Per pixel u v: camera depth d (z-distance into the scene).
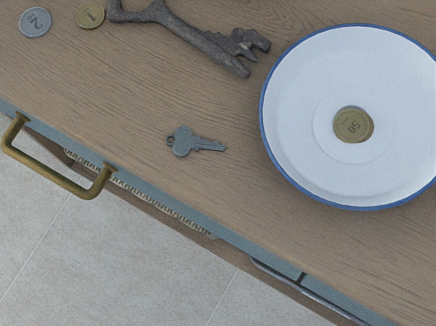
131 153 0.395
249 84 0.403
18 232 1.238
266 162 0.386
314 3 0.417
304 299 0.982
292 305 1.155
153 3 0.417
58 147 0.997
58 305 1.189
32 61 0.420
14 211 1.252
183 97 0.404
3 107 0.551
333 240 0.369
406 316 0.353
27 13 0.429
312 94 0.388
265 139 0.359
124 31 0.422
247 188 0.382
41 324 1.181
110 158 0.399
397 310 0.354
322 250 0.368
